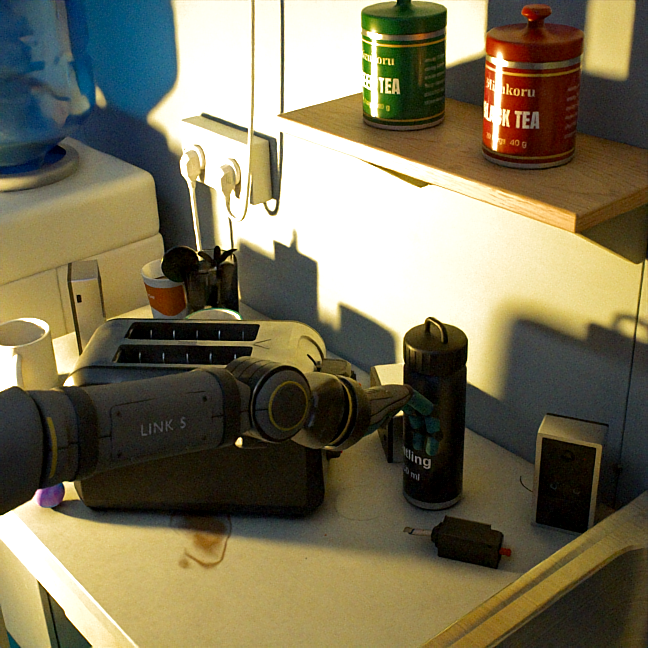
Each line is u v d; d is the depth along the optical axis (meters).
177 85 1.543
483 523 1.056
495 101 0.894
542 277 1.097
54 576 1.181
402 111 1.004
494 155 0.916
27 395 0.696
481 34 1.053
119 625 0.992
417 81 0.991
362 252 1.326
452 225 1.179
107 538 1.106
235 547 1.085
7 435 0.675
